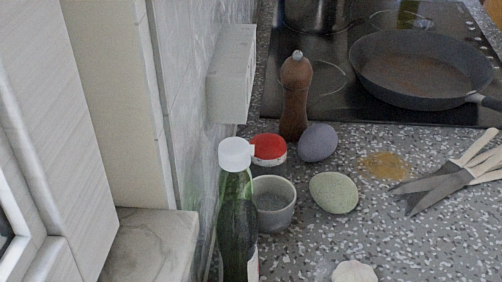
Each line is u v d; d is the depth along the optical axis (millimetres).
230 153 455
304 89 777
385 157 809
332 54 1081
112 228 378
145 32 336
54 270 285
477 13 1268
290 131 824
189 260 400
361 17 1236
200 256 581
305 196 738
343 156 812
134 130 378
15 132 249
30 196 276
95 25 323
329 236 676
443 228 687
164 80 374
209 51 568
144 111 366
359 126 878
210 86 558
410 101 876
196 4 479
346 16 1164
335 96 946
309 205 723
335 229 686
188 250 395
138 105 363
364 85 948
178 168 438
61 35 278
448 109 910
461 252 653
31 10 245
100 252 355
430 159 805
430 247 660
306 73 757
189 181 491
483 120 882
